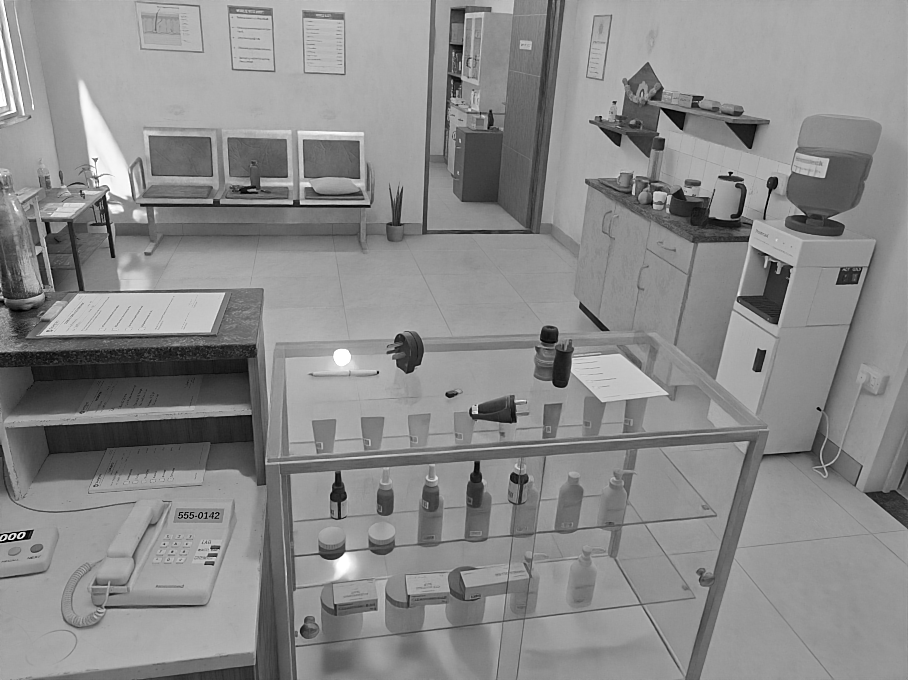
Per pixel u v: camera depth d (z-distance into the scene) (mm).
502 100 7376
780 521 2576
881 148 2635
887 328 2635
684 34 3957
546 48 5702
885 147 2617
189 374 1434
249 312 1378
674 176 4091
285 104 5328
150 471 1392
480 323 4193
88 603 1082
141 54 4997
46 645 1006
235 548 1212
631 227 3650
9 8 4386
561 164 5907
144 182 5231
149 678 1011
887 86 2599
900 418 2643
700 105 3598
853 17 2748
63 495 1320
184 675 1022
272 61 5181
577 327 4216
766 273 2923
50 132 5028
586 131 5365
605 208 3958
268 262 5048
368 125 5514
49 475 1375
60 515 1268
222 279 4665
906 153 2527
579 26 5433
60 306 1324
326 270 4952
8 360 1169
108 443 1461
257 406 1308
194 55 5068
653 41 4305
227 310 1382
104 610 1039
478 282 4887
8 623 1039
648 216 3425
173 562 1127
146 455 1442
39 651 996
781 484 2797
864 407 2757
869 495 2759
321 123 5437
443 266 5181
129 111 5132
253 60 5153
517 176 6495
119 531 1130
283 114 5354
